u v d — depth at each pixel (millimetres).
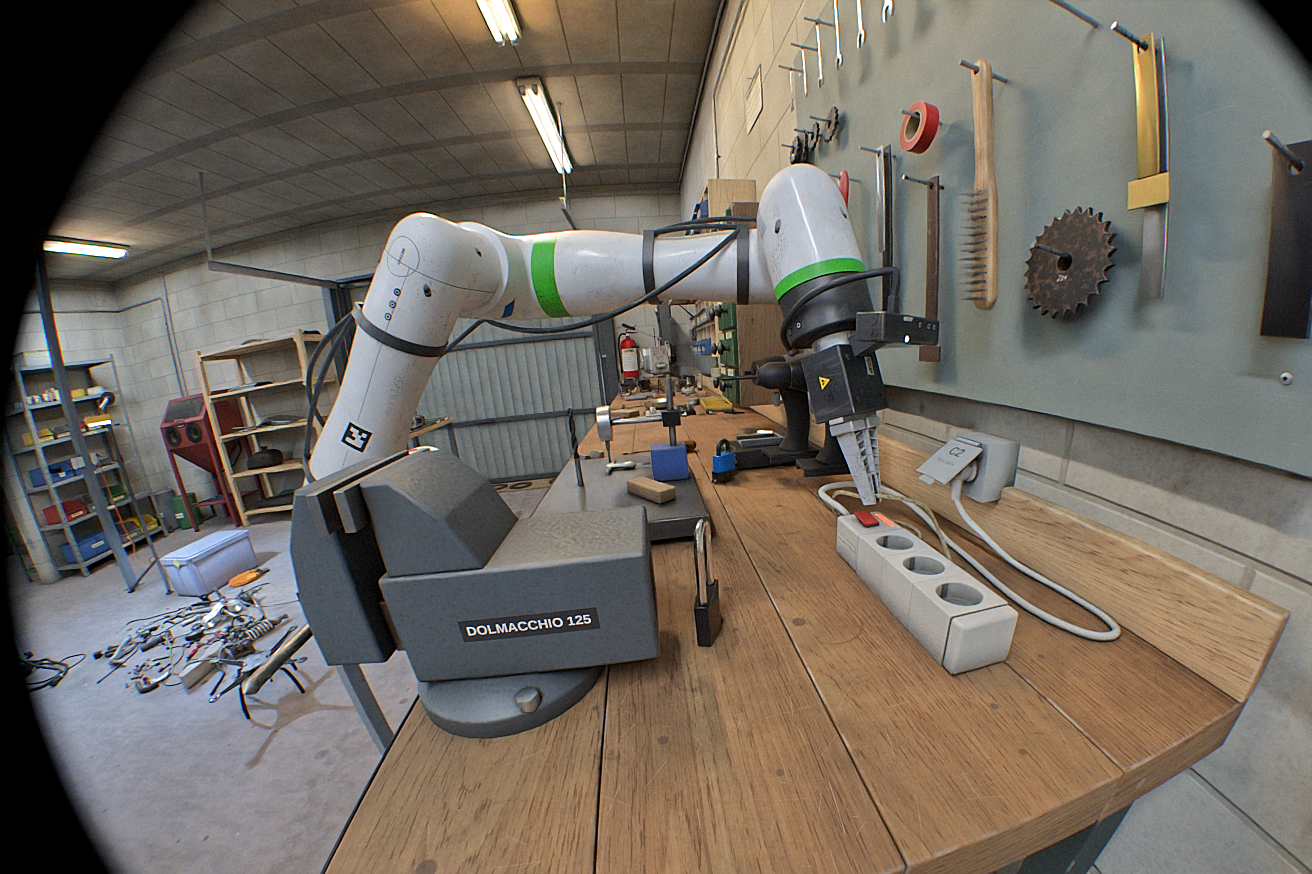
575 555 294
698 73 2023
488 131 2358
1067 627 353
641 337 4056
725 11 1449
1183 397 272
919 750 263
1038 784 225
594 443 1288
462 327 3769
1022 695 295
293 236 3135
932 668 335
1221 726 243
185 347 3153
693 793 246
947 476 490
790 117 1019
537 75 1874
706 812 233
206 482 3574
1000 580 450
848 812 227
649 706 317
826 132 743
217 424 3079
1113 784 220
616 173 3341
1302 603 210
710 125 2033
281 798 995
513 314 597
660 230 560
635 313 3978
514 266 527
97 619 1767
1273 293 187
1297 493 213
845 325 448
